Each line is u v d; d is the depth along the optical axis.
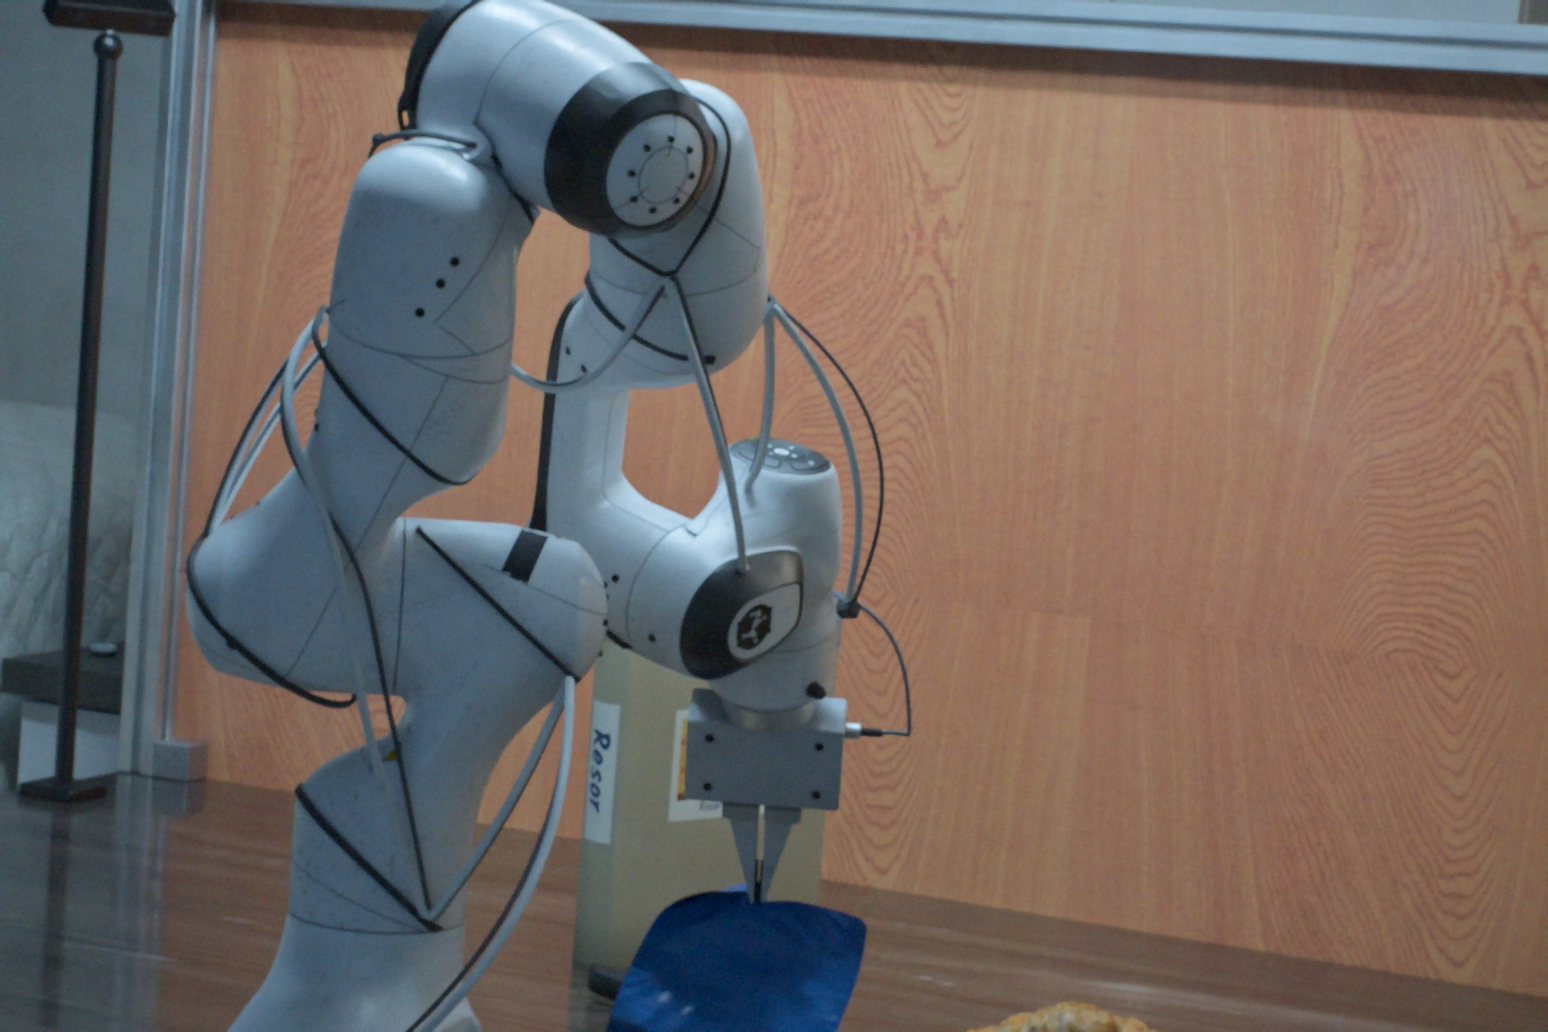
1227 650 3.110
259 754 3.527
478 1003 2.691
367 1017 2.159
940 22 3.149
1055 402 3.164
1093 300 3.144
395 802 2.172
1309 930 3.092
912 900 3.213
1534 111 2.976
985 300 3.186
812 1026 2.529
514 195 2.131
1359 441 3.052
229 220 3.510
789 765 2.482
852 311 3.240
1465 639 3.023
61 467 3.979
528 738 3.401
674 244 2.165
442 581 2.167
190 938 2.835
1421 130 3.016
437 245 2.056
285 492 2.161
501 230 2.079
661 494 3.329
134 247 4.440
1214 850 3.124
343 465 2.123
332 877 2.181
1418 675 3.041
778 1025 2.536
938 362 3.208
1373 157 3.034
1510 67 2.943
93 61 4.453
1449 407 3.018
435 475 2.115
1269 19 3.025
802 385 3.264
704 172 2.076
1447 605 3.027
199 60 3.475
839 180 3.239
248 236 3.501
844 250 3.240
